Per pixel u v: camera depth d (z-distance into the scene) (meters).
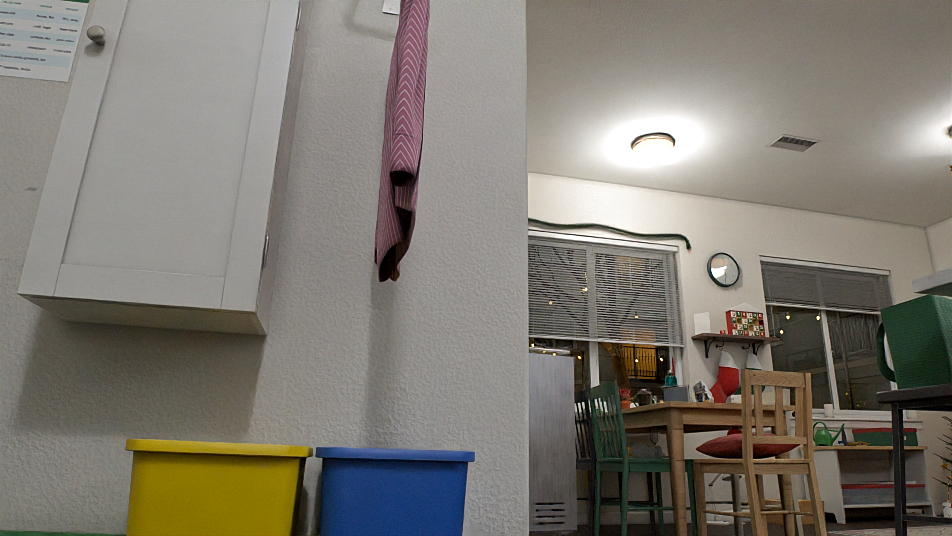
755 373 2.893
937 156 4.438
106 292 1.015
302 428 1.232
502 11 1.667
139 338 1.208
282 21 1.247
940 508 4.897
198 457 0.804
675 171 4.820
